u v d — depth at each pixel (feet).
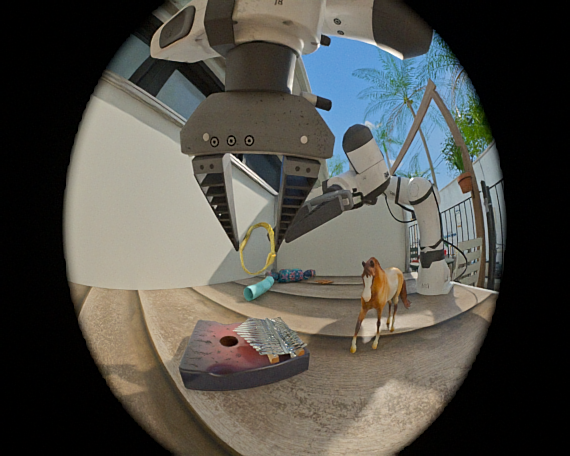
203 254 1.811
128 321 0.347
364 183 1.036
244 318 1.019
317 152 0.346
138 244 0.888
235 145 0.310
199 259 1.734
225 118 0.260
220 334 0.573
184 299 1.092
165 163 1.208
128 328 0.300
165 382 0.200
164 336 0.463
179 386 0.226
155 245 1.107
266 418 0.220
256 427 0.178
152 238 1.074
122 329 0.251
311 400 0.300
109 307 0.276
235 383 0.331
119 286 0.572
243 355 0.451
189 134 0.262
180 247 1.452
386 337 0.572
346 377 0.384
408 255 2.305
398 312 0.815
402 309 0.834
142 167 0.901
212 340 0.501
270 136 0.308
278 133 0.305
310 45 0.175
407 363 0.290
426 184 0.918
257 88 0.206
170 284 1.240
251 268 2.918
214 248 2.025
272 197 3.994
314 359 0.555
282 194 0.441
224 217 0.498
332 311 1.176
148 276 0.966
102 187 0.410
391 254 2.583
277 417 0.228
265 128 0.293
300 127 0.299
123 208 0.706
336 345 0.651
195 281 1.620
